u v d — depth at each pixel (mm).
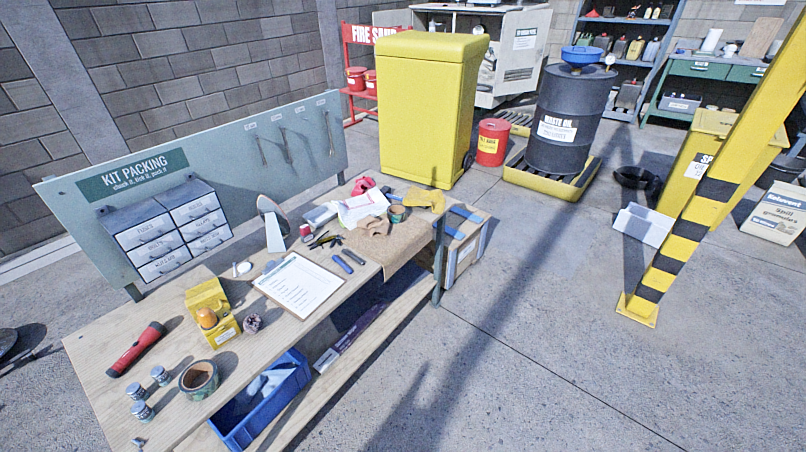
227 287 1277
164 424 890
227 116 3607
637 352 1875
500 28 4627
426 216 1616
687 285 2257
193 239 1149
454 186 3361
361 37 3958
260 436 1363
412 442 1543
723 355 1849
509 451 1505
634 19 4074
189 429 880
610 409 1638
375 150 4084
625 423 1586
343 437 1566
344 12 4279
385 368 1834
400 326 2049
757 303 2125
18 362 1914
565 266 2427
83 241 1019
